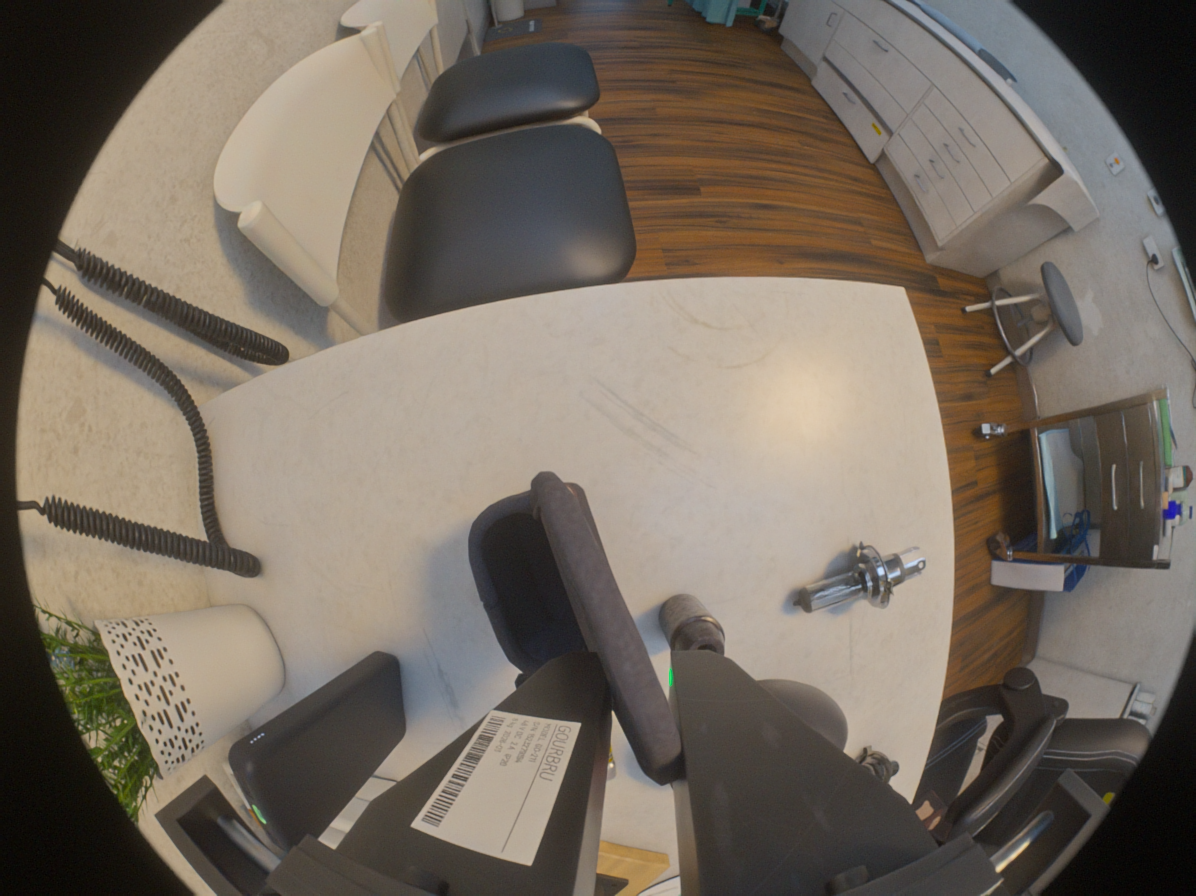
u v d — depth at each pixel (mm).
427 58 573
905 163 889
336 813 92
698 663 81
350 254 486
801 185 1052
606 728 72
